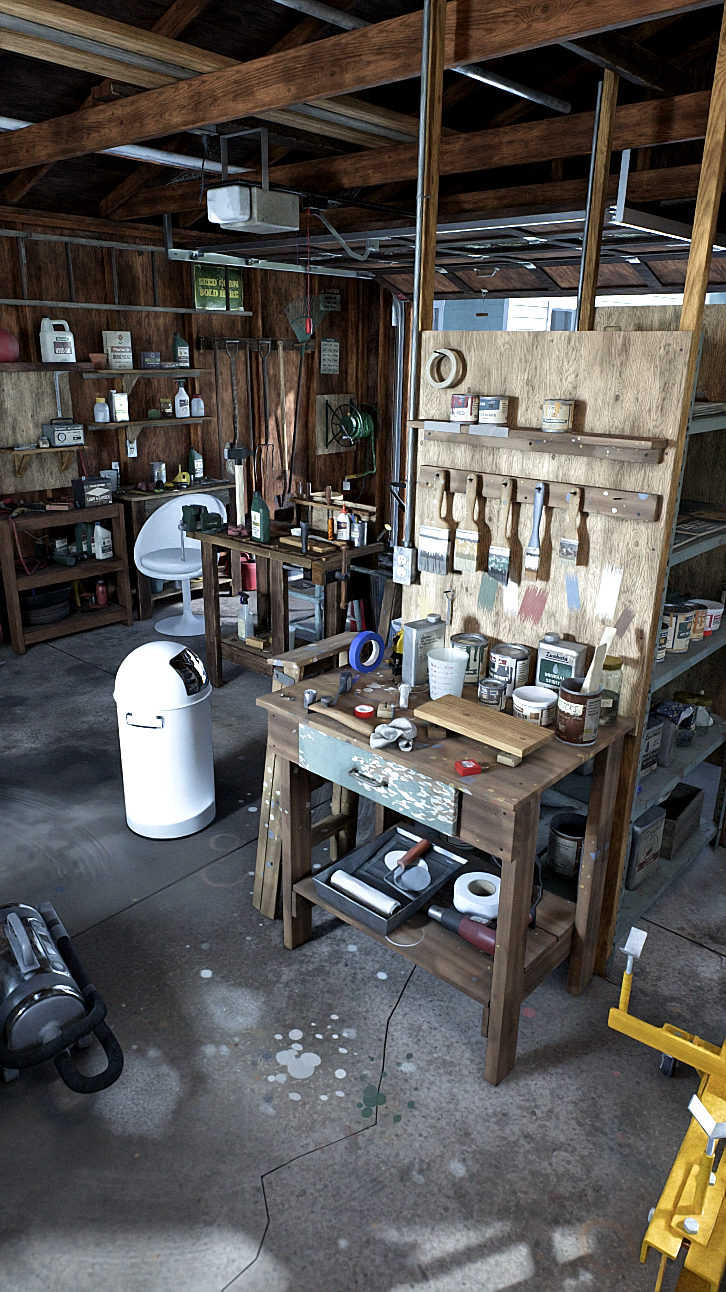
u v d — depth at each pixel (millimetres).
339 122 3426
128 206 5148
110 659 4929
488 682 2247
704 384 2847
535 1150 1967
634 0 1912
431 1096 2102
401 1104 2078
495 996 2051
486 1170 1918
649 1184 1893
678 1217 1325
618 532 2111
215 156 5026
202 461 6085
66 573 5073
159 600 6060
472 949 2259
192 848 3107
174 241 5669
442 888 2509
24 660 4892
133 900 2815
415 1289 1677
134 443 5714
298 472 7094
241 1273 1706
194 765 3106
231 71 2753
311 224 5782
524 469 2246
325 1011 2361
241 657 4396
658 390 1961
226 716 4204
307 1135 1994
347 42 2436
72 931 2664
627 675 2190
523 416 2210
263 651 4341
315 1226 1791
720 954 2617
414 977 2493
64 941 2353
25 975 2112
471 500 2324
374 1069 2176
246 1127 2012
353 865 2561
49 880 2913
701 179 1807
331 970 2515
